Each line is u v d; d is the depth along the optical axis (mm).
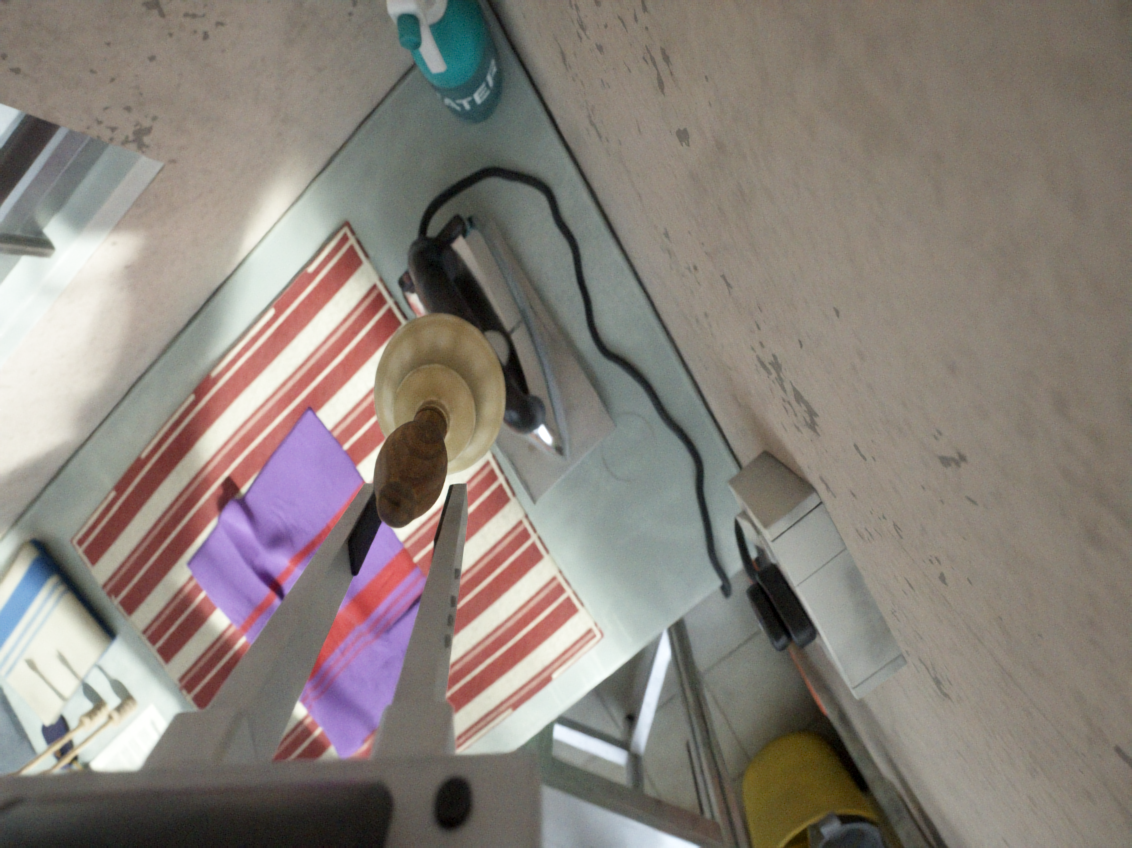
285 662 113
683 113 173
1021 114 64
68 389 510
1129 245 60
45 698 626
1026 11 58
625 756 1345
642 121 224
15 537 624
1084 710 128
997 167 71
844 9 83
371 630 584
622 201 383
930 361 112
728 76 130
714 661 1434
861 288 123
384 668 604
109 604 628
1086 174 61
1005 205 73
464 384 247
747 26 111
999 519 119
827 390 181
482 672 595
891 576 228
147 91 337
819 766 1319
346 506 576
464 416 246
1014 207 72
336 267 537
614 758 1348
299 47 397
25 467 557
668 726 1475
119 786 74
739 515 343
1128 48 51
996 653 161
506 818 72
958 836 461
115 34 297
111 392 567
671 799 1510
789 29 98
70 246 386
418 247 415
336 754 627
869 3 77
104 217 388
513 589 576
